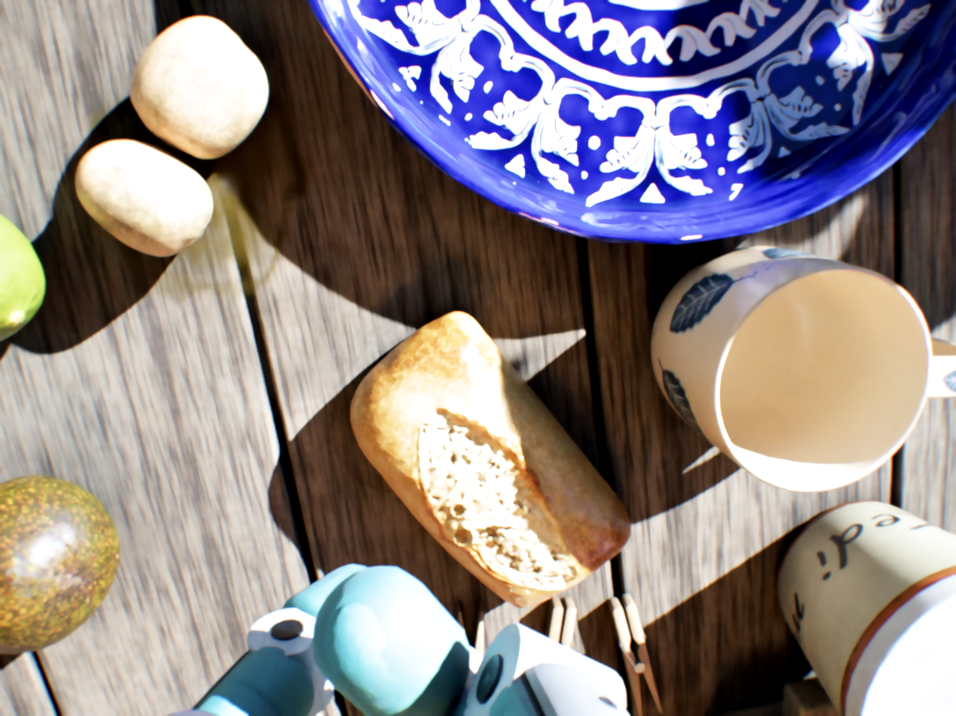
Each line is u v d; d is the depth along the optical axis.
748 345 0.324
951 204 0.320
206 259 0.304
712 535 0.354
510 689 0.078
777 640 0.373
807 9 0.283
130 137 0.291
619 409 0.334
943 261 0.327
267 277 0.308
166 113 0.252
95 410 0.318
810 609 0.318
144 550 0.337
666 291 0.322
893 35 0.288
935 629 0.257
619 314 0.323
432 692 0.090
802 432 0.300
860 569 0.300
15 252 0.262
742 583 0.363
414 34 0.277
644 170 0.295
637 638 0.354
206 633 0.350
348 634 0.087
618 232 0.276
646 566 0.356
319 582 0.130
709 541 0.355
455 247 0.310
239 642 0.352
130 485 0.328
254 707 0.101
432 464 0.291
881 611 0.274
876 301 0.265
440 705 0.091
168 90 0.249
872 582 0.289
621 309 0.322
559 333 0.323
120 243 0.300
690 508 0.350
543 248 0.313
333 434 0.328
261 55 0.286
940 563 0.276
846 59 0.289
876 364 0.280
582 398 0.332
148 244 0.262
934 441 0.350
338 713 0.368
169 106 0.251
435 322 0.306
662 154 0.294
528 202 0.275
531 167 0.292
